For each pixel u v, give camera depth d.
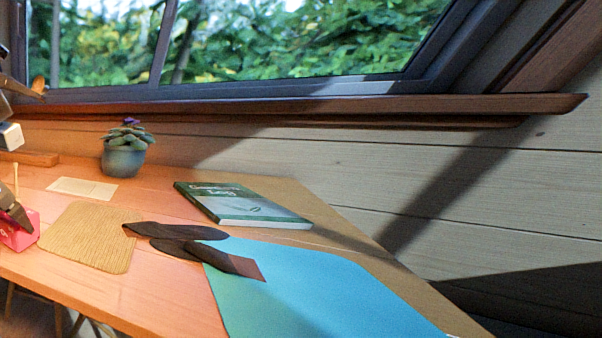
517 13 0.418
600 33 0.357
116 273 0.327
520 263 0.494
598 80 0.379
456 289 0.557
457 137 0.469
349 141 0.547
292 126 0.584
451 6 0.473
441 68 0.487
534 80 0.398
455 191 0.498
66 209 0.509
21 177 0.725
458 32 0.474
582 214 0.435
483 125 0.441
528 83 0.401
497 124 0.434
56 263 0.355
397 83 0.521
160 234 0.402
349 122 0.525
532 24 0.395
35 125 0.980
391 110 0.475
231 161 0.680
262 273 0.315
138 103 0.712
